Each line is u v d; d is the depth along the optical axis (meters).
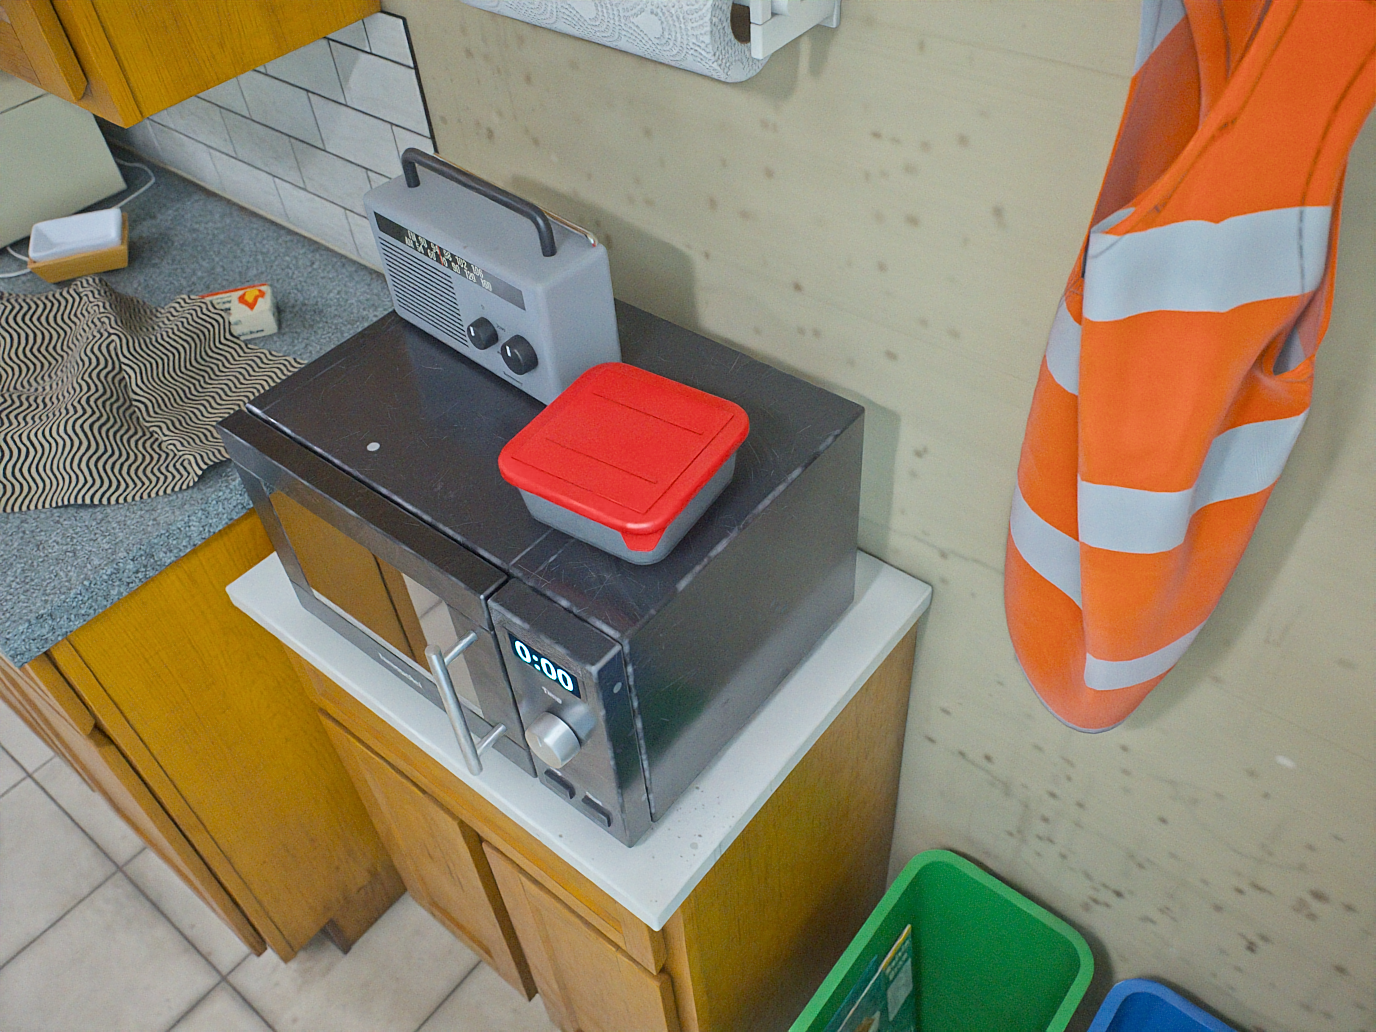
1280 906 1.123
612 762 0.872
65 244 1.572
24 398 1.292
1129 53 0.728
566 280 0.901
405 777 1.309
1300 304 0.633
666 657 0.864
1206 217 0.597
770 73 0.919
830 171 0.939
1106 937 1.358
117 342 1.314
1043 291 0.874
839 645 1.124
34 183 1.612
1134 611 0.767
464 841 1.292
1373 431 0.773
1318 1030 1.202
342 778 1.630
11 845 2.004
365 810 1.705
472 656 0.933
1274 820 1.057
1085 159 0.789
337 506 0.927
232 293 1.443
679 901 0.968
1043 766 1.237
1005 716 1.227
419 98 1.236
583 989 1.375
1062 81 0.767
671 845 0.985
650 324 1.066
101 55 0.995
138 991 1.804
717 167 1.019
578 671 0.805
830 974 1.307
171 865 1.742
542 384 0.964
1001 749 1.268
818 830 1.255
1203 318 0.626
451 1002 1.756
